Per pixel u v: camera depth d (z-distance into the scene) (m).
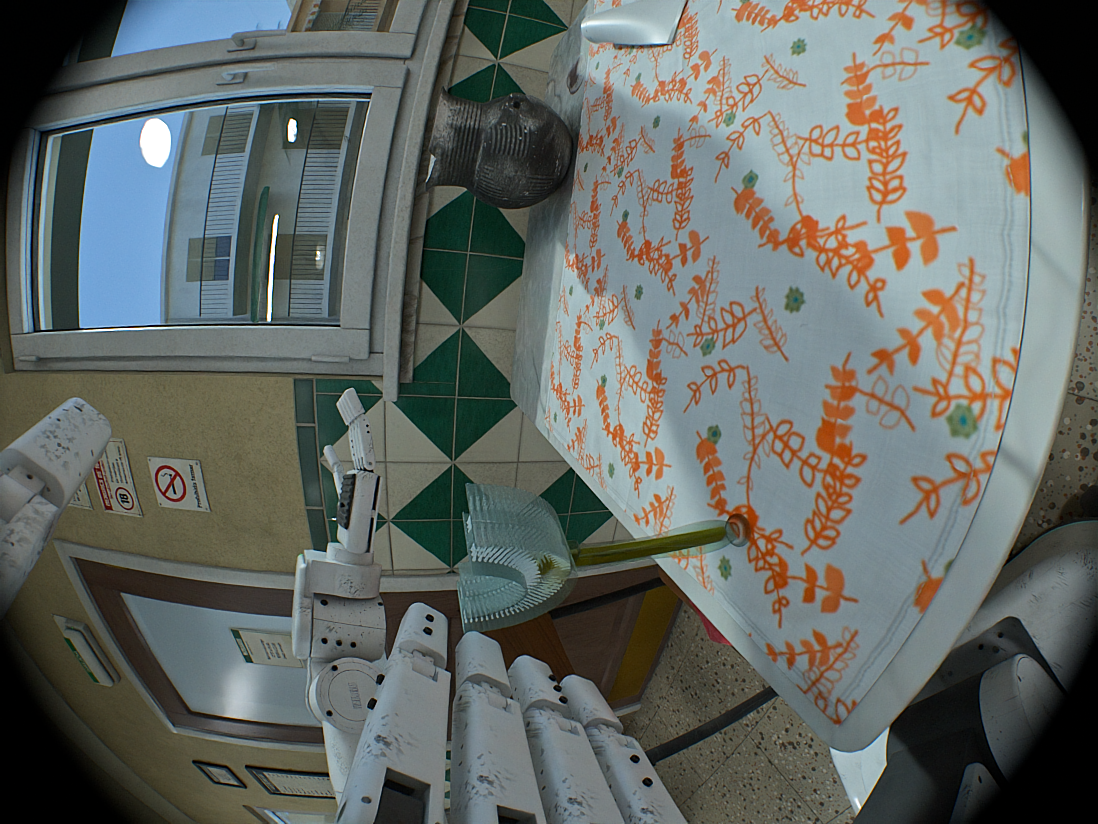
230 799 0.933
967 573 0.077
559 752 0.066
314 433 0.725
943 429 0.094
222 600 0.735
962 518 0.083
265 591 0.771
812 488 0.153
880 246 0.116
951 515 0.088
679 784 1.057
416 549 0.871
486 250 0.738
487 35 0.588
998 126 0.054
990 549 0.071
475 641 0.105
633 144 0.306
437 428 0.808
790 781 0.638
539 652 0.568
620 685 1.321
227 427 0.655
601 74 0.361
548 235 0.537
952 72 0.062
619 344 0.338
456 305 0.751
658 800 0.057
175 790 0.816
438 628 0.098
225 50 0.418
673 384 0.263
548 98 0.562
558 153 0.418
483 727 0.063
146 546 0.626
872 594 0.114
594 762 0.066
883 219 0.112
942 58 0.063
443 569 0.909
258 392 0.664
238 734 0.852
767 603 0.169
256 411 0.671
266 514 0.729
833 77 0.114
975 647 0.267
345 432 0.747
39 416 0.437
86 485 0.529
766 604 0.170
